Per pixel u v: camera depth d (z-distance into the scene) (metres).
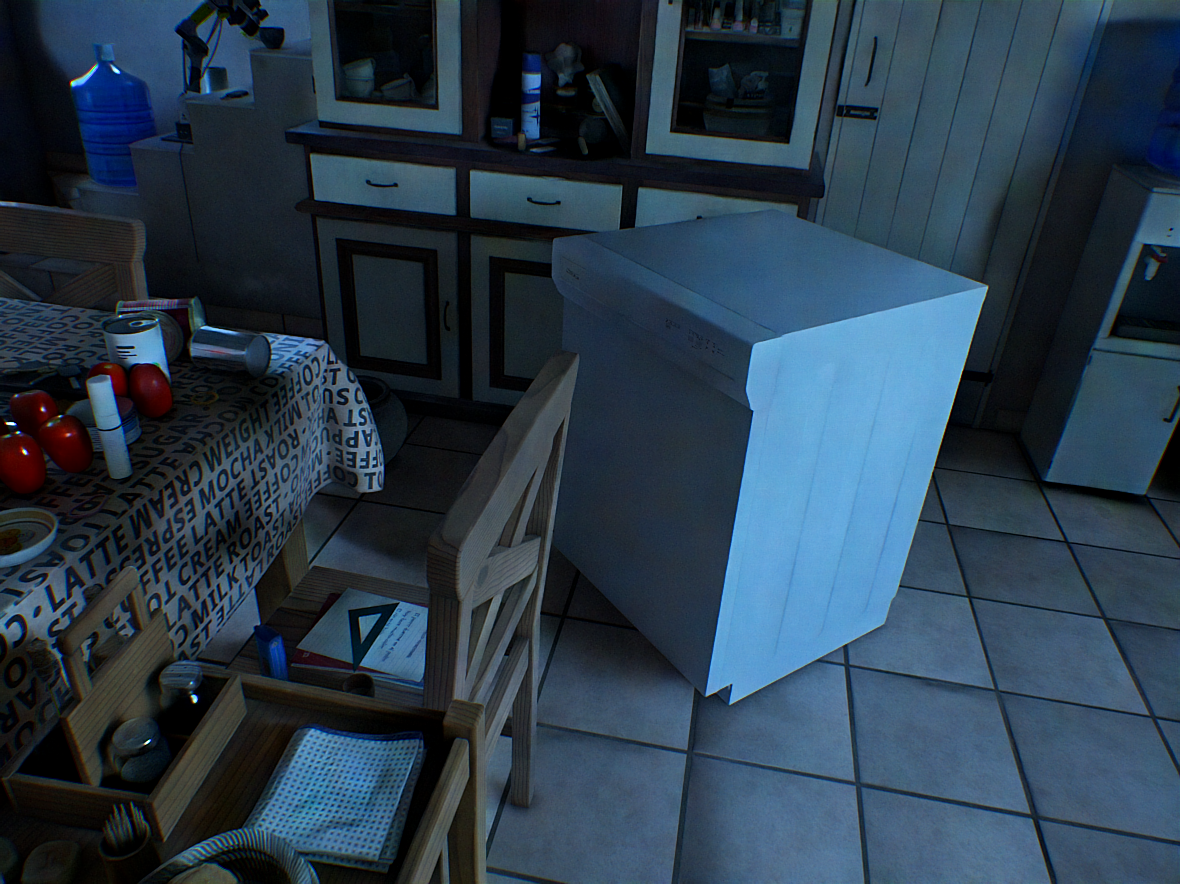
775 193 2.340
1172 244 2.333
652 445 1.732
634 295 1.610
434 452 2.705
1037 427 2.851
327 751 0.798
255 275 3.323
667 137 2.378
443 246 2.620
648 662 1.961
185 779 0.743
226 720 0.806
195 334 1.353
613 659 1.963
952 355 1.740
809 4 2.159
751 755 1.749
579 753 1.727
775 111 2.568
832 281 1.663
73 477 1.101
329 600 1.388
